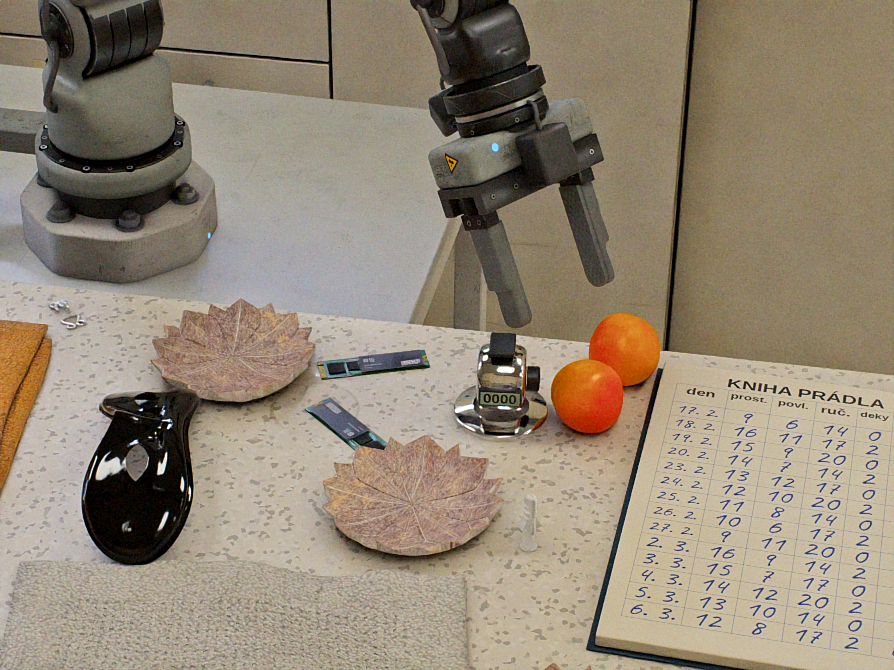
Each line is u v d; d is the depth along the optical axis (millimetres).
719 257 2744
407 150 2048
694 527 1362
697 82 2607
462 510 1375
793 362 2816
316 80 2678
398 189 1987
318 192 1981
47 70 1818
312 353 1515
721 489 1394
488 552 1357
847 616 1293
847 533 1358
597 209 1456
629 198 2695
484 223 1397
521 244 2763
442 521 1367
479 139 1384
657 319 2792
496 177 1390
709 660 1268
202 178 1911
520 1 2565
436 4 1381
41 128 1876
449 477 1403
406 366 1523
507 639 1290
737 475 1407
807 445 1434
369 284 1852
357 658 1268
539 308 2815
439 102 1485
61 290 1605
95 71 1780
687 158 2670
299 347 1520
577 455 1442
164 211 1863
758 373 1523
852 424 1454
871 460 1421
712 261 2749
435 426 1467
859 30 2530
